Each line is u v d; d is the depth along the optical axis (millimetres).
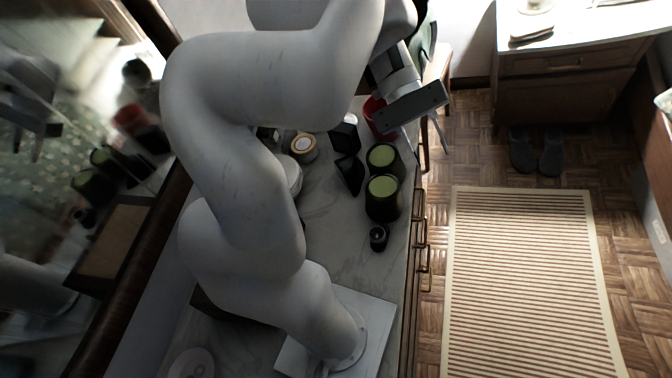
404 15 545
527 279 1538
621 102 1875
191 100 338
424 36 1558
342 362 705
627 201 1616
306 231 905
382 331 726
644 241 1521
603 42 1404
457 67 2077
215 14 999
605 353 1356
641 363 1335
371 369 695
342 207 916
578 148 1799
